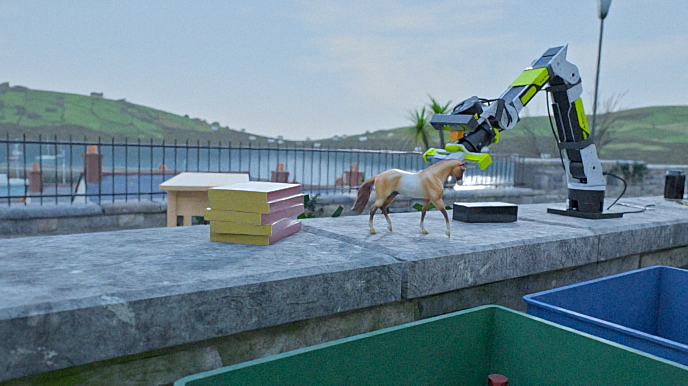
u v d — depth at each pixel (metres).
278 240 0.918
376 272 0.792
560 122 1.399
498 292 1.007
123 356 0.603
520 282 1.047
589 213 1.372
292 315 0.710
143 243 0.849
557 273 1.132
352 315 0.797
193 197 2.661
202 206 2.674
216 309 0.642
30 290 0.580
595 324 0.835
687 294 1.211
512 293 1.035
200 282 0.638
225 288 0.646
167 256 0.763
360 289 0.777
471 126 1.141
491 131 1.212
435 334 0.800
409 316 0.869
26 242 0.828
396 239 0.971
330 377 0.685
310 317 0.728
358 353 0.711
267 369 0.627
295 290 0.708
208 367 0.659
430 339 0.794
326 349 0.678
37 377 0.553
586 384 0.754
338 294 0.753
